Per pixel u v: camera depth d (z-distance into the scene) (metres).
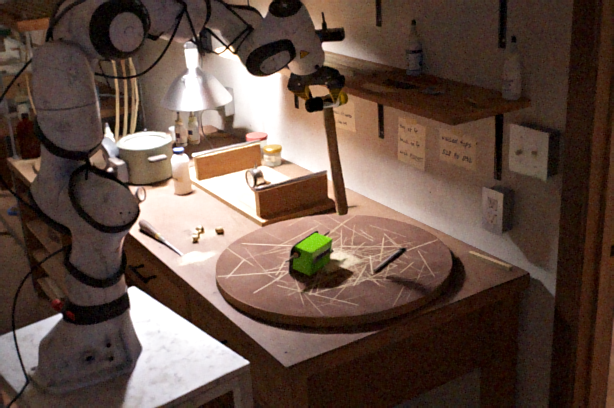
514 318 2.017
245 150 2.754
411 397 1.914
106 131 2.952
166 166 2.734
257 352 1.750
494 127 1.994
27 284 4.110
